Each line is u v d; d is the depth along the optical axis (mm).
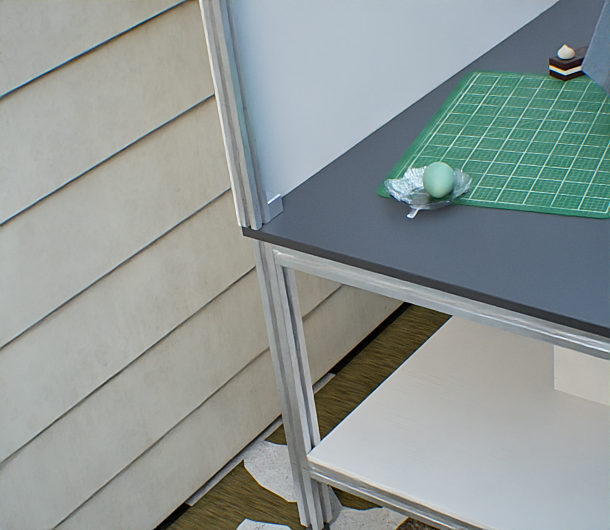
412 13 2524
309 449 2486
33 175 2163
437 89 2653
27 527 2349
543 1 2974
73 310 2333
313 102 2326
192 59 2431
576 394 2523
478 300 1963
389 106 2536
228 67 2054
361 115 2463
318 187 2330
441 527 2327
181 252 2545
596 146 2326
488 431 2468
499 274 1989
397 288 2089
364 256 2091
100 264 2350
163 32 2354
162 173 2441
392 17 2470
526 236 2079
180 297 2566
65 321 2322
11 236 2165
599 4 2984
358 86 2431
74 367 2360
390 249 2100
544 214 2135
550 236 2069
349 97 2415
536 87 2594
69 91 2195
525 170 2279
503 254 2039
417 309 3323
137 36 2302
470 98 2586
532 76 2646
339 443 2498
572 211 2127
